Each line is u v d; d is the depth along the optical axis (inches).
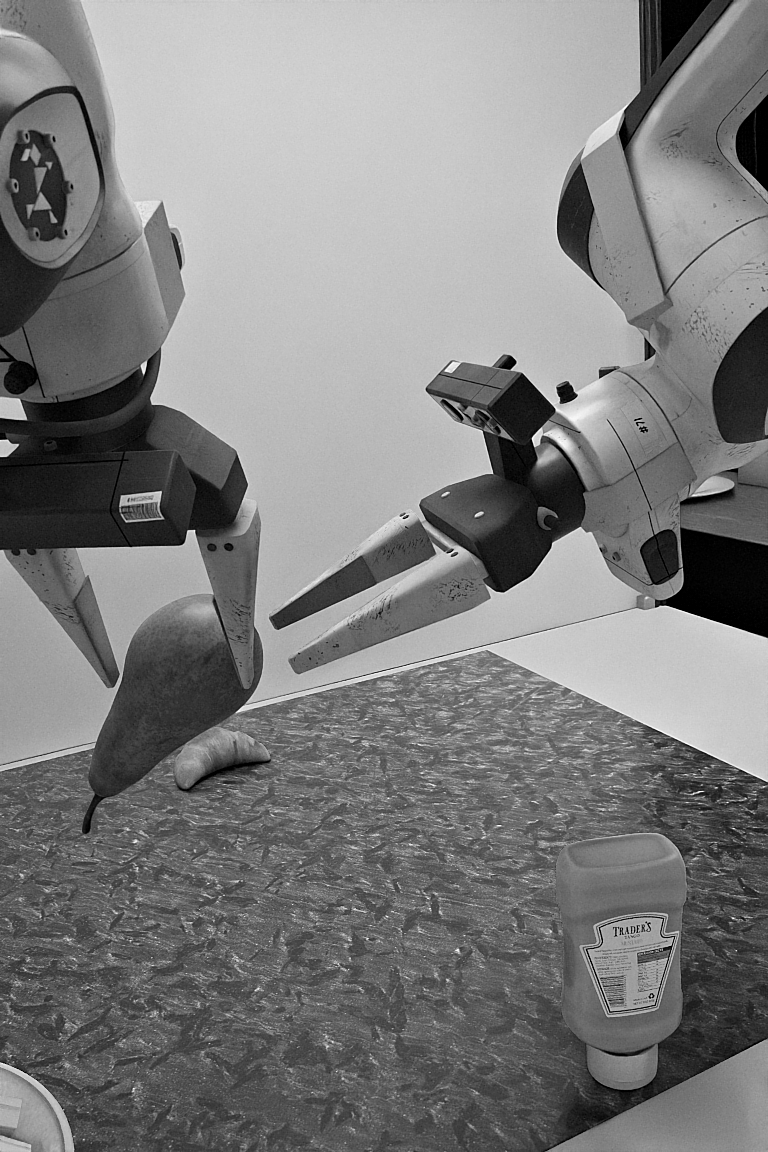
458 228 49.74
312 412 48.22
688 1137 22.93
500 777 40.34
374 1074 25.47
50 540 16.89
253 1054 26.44
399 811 38.31
